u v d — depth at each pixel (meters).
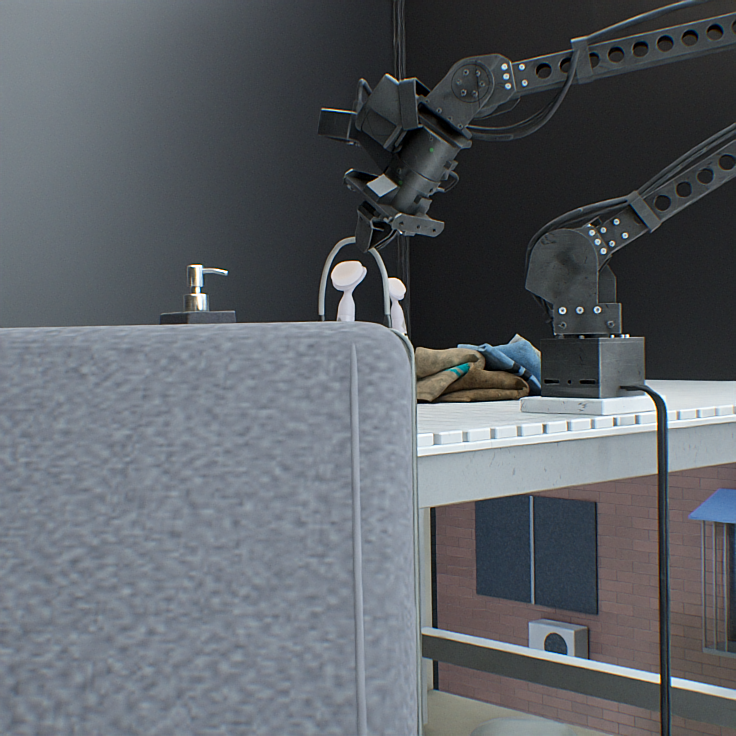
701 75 2.291
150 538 0.565
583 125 2.476
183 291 2.447
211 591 0.553
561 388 1.500
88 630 0.552
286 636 0.542
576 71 1.497
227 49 2.510
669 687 1.440
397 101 1.523
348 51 2.720
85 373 0.606
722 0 2.257
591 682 2.432
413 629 0.563
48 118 2.255
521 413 1.507
